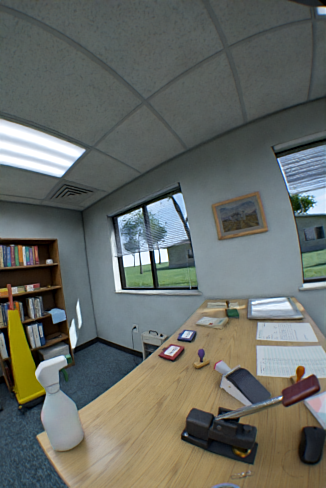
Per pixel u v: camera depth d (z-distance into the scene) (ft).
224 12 0.819
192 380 1.527
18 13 0.854
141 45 1.653
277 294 3.220
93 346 8.469
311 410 0.552
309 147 2.303
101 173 5.785
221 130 3.706
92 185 6.615
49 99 2.550
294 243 2.891
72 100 2.686
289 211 2.918
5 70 1.698
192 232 4.940
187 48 1.627
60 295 7.017
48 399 0.936
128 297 7.125
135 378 1.771
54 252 7.217
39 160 4.415
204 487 0.439
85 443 0.939
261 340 1.837
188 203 4.959
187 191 4.942
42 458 2.331
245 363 1.514
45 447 0.880
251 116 2.986
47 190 6.394
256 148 3.266
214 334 2.449
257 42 1.118
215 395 1.214
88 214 9.007
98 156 4.763
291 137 2.523
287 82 1.654
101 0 0.900
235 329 2.406
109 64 1.999
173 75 2.219
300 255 2.793
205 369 1.652
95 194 7.525
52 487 1.637
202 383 1.436
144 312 6.510
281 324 2.016
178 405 1.225
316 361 0.979
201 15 0.987
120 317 7.557
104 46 1.655
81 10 1.026
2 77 1.804
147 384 1.625
